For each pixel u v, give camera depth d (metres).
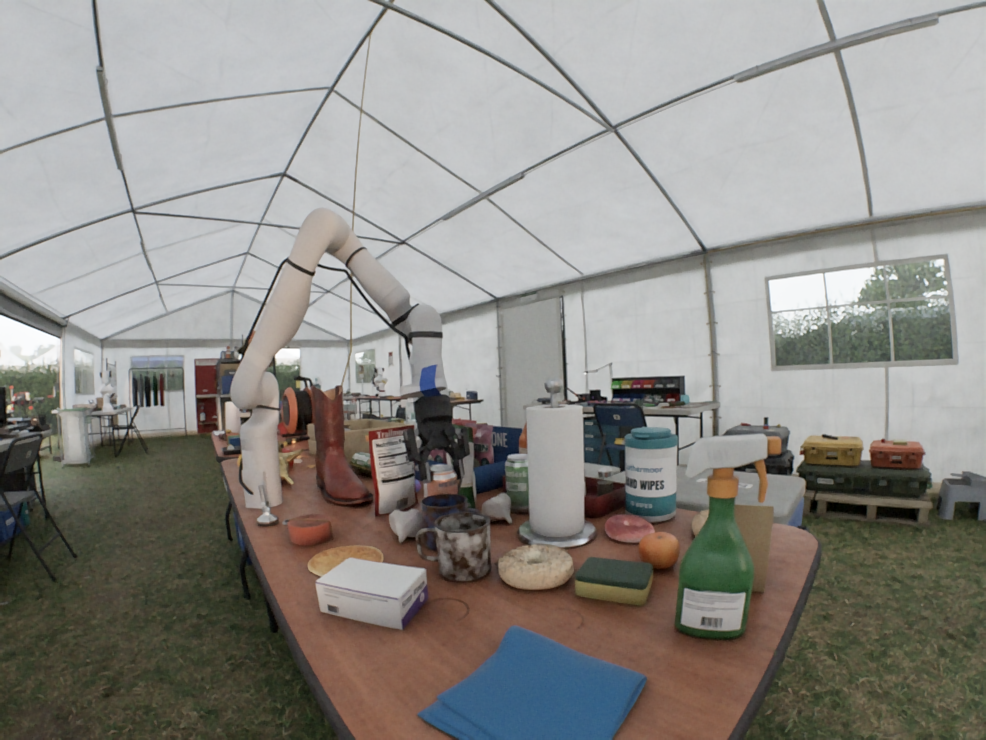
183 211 3.482
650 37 1.776
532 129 2.728
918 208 2.014
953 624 0.846
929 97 1.288
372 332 9.132
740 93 1.912
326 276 6.471
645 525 0.665
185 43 1.447
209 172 3.024
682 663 0.325
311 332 9.632
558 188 3.296
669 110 2.234
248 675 1.078
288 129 2.982
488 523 0.566
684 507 0.948
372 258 0.858
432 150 3.156
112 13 0.988
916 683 0.694
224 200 3.766
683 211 3.125
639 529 0.646
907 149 1.659
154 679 0.929
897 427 2.240
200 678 1.003
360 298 7.134
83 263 3.137
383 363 8.617
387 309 0.840
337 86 2.604
